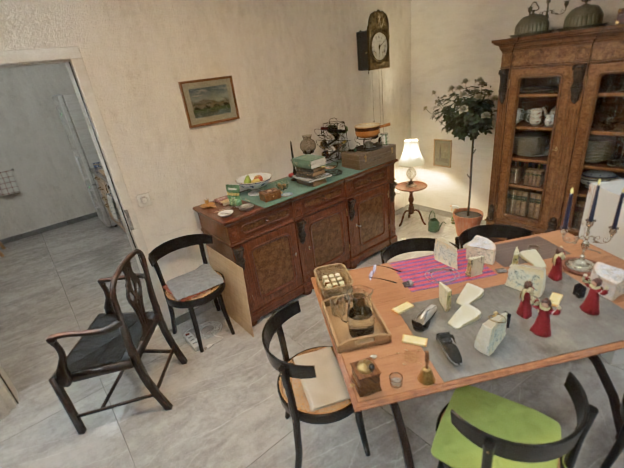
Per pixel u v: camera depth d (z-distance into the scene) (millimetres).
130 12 2301
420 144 4377
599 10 2519
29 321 3374
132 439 2123
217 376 2495
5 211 5231
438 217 4457
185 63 2585
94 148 4979
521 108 3377
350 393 1334
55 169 5480
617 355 2193
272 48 2981
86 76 2229
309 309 3065
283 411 2182
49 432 2232
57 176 5518
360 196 3380
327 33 3285
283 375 1484
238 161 3047
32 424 2301
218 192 3004
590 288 1539
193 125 2716
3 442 2203
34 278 4172
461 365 1382
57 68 5192
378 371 1289
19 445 2171
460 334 1531
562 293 1700
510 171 3324
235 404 2267
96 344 2244
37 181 5378
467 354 1428
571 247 2060
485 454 1119
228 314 3111
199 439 2075
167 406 2267
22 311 3548
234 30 2746
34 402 2466
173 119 2631
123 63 2347
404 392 1303
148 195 2647
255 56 2906
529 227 3279
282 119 3216
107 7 2220
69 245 4968
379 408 2127
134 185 2577
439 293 1729
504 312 1544
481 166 3896
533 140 3101
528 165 3349
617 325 1479
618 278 1611
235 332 2900
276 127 3198
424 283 1899
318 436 2010
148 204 2663
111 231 5278
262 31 2889
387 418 2063
